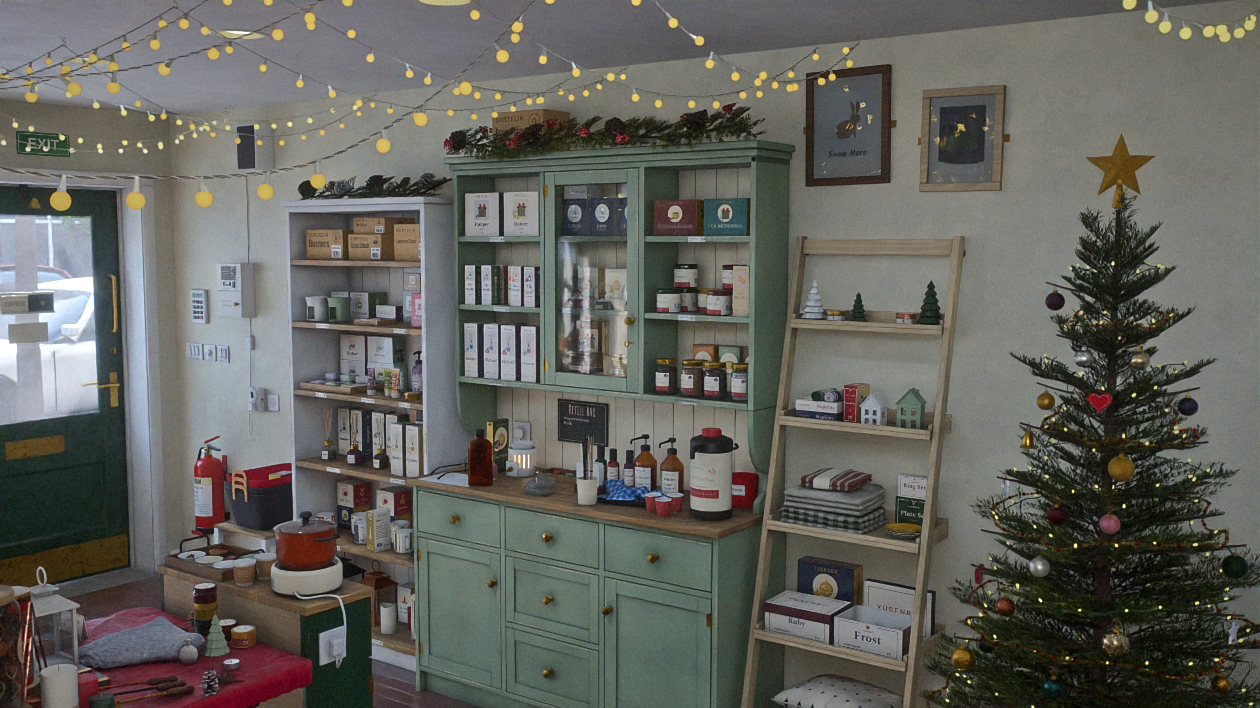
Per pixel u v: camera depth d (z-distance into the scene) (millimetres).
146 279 6088
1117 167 2869
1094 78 3407
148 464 6185
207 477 5942
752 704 3854
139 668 2836
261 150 5598
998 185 3574
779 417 3885
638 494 4125
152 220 6091
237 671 2818
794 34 3722
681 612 3851
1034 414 3583
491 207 4548
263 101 5526
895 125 3776
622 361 4258
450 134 4954
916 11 3347
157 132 6103
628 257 4146
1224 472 2957
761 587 3857
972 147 3624
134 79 4783
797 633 3773
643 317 4127
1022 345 3589
